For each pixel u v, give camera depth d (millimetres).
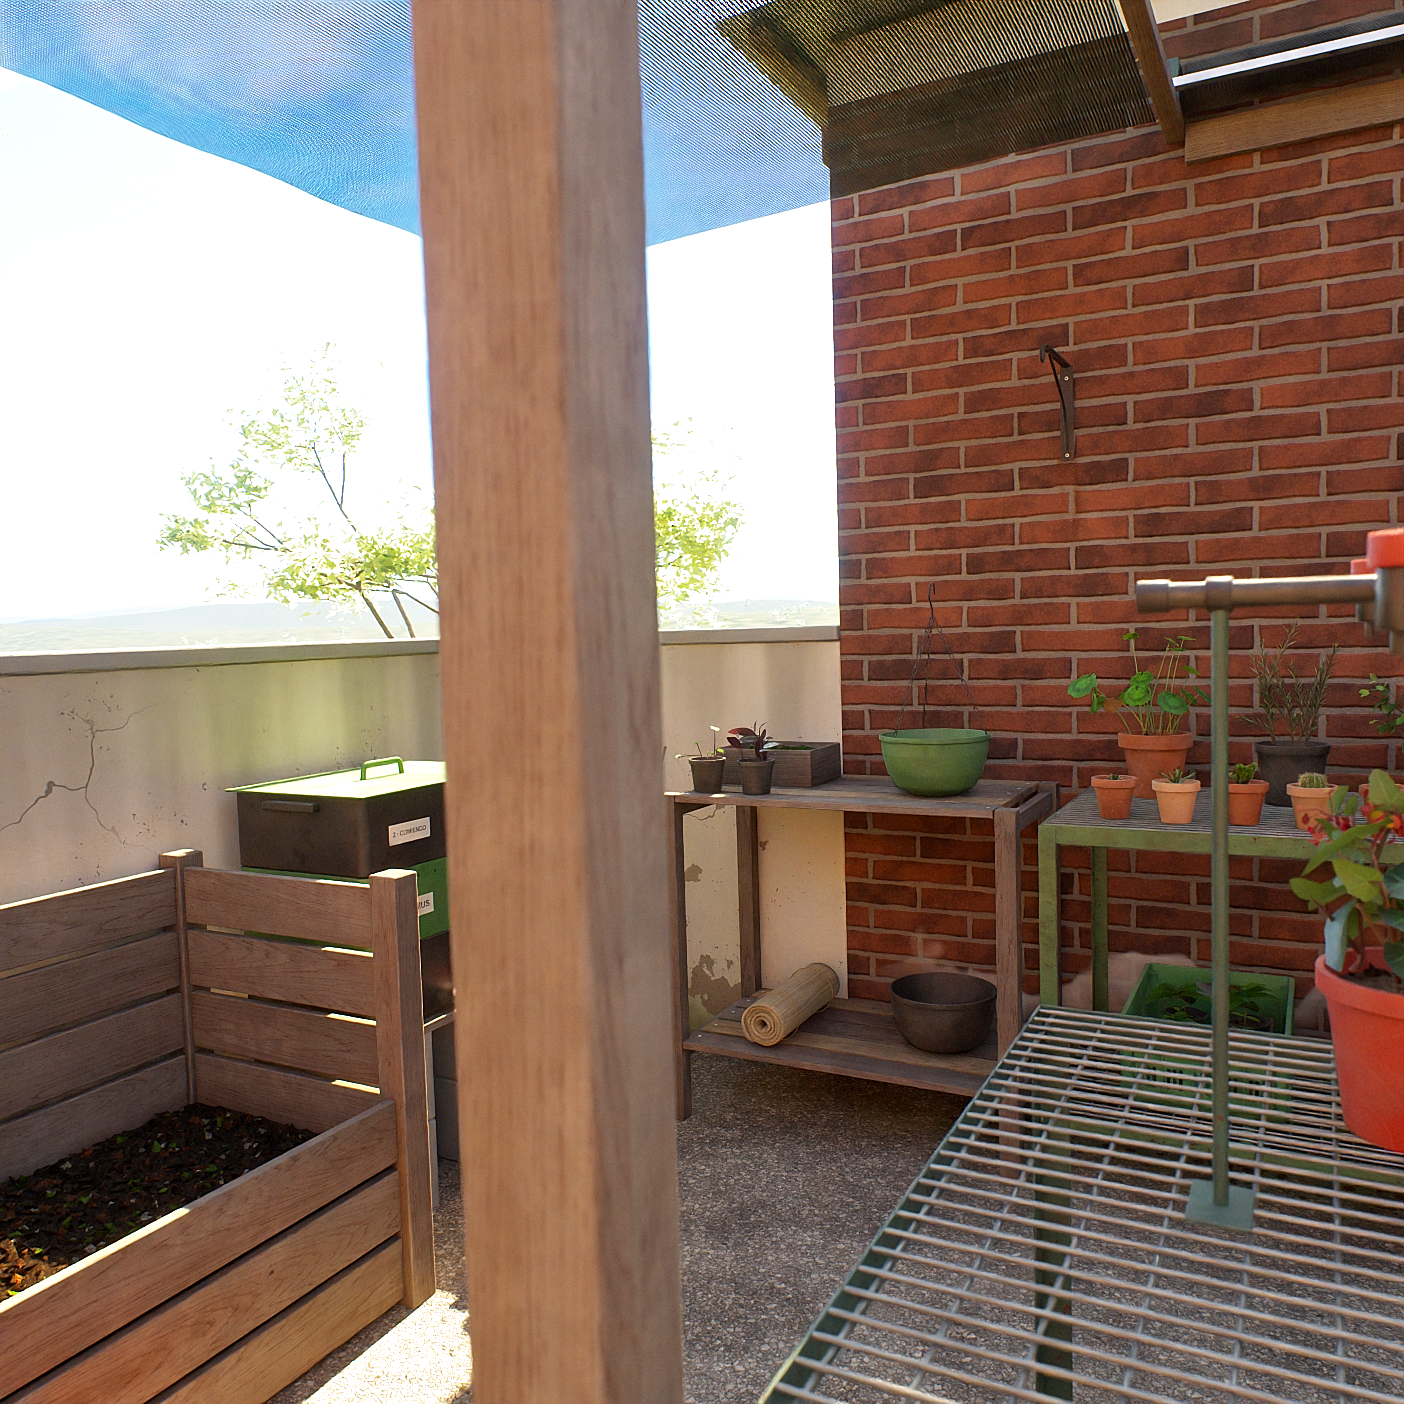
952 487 2866
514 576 458
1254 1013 2523
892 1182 2485
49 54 1855
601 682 464
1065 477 2738
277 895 2172
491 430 459
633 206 485
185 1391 1674
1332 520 2486
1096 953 2777
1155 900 2711
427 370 472
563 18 440
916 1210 826
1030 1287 697
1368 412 2441
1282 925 2588
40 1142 2050
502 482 458
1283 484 2525
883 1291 2083
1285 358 2506
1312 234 2466
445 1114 2646
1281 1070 1013
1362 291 2430
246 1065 2247
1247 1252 733
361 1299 1981
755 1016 2736
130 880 2204
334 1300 1927
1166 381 2620
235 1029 2254
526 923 468
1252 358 2536
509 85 443
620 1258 479
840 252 2958
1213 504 2593
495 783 470
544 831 460
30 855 2104
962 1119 932
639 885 491
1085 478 2717
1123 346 2658
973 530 2849
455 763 479
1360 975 918
